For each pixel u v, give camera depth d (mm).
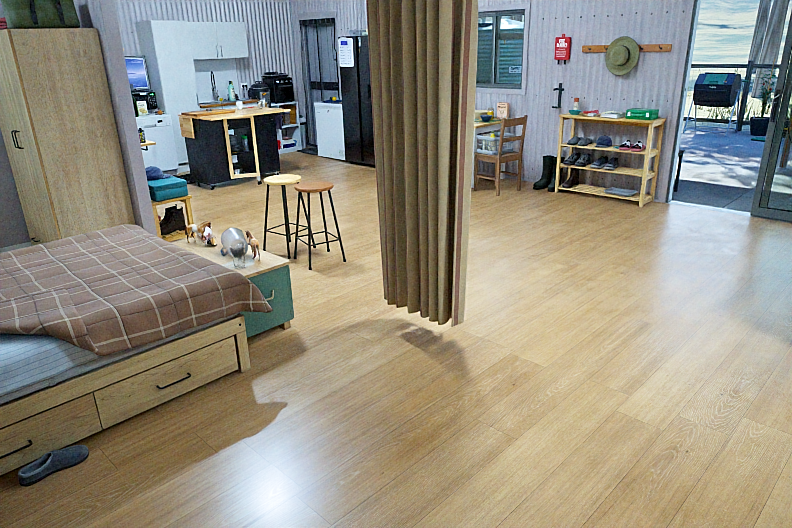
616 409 2810
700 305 3856
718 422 2695
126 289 2886
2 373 2335
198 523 2209
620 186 6526
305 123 10006
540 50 6739
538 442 2597
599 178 6660
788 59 5139
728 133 10361
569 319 3717
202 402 2960
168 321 2763
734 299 3928
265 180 4826
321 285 4350
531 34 6751
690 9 5543
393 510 2243
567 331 3567
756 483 2325
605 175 6597
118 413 2749
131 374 2749
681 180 7145
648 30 5862
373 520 2199
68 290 2894
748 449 2515
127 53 7973
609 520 2168
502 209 6150
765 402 2830
